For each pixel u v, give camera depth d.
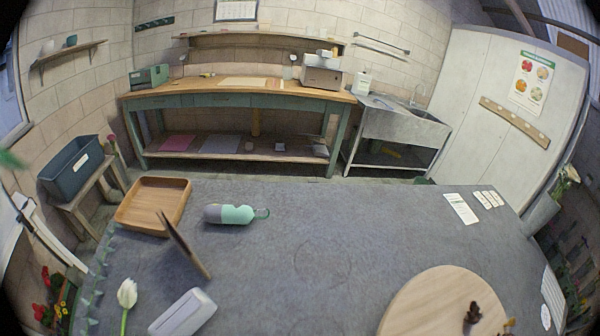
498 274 0.279
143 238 0.265
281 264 0.302
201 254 0.282
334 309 0.245
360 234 0.381
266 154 1.790
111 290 0.155
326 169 1.954
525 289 0.209
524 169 0.881
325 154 1.904
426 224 0.425
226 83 1.336
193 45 1.372
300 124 2.211
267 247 0.325
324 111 1.500
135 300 0.157
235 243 0.318
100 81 0.867
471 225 0.435
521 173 0.915
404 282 0.290
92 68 0.701
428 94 2.094
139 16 0.959
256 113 1.886
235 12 1.283
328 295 0.265
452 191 0.575
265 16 1.373
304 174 1.986
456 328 0.161
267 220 0.376
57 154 0.480
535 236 1.093
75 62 0.468
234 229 0.342
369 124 1.633
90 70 0.685
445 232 0.406
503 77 0.979
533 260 0.287
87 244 0.714
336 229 0.384
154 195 0.353
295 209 0.414
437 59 1.764
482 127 1.368
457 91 1.654
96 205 0.996
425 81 1.970
